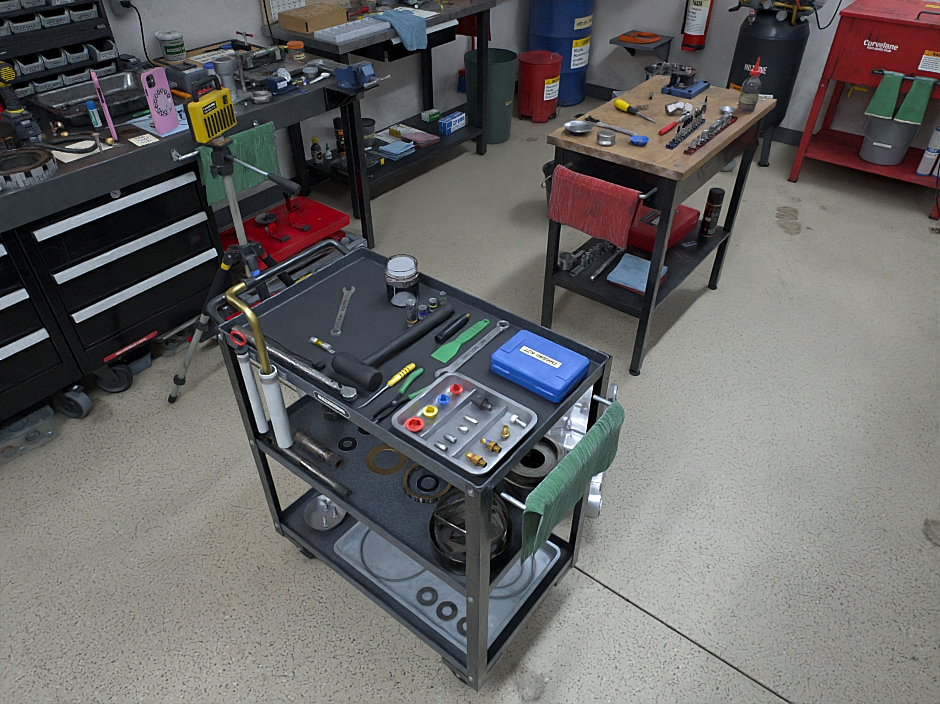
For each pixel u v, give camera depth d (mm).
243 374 1411
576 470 1226
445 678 1717
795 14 3593
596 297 2557
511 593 1711
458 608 1687
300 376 1364
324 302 1568
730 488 2195
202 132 1814
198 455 2307
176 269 2470
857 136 4066
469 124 4430
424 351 1427
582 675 1723
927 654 1765
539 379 1295
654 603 1878
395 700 1675
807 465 2272
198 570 1960
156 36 2827
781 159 4241
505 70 4129
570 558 1766
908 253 3349
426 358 1408
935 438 2369
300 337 1464
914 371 2650
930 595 1898
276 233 2950
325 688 1697
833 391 2559
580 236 3482
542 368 1319
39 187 1972
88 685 1703
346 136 3335
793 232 3515
